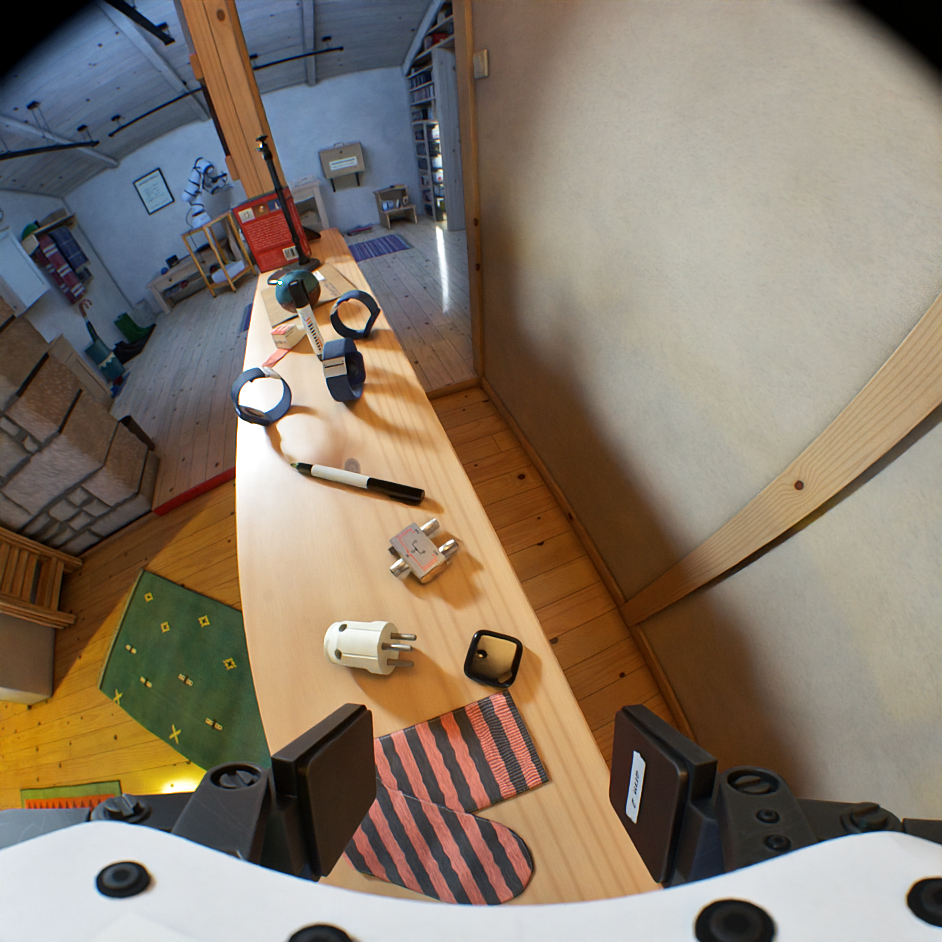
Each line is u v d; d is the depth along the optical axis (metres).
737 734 0.702
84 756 0.903
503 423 1.603
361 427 0.353
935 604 0.217
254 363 0.435
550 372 1.044
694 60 0.155
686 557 0.736
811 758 0.457
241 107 0.358
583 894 0.164
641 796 0.060
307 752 0.056
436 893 0.168
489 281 1.132
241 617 1.223
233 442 1.587
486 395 1.696
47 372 0.767
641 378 0.676
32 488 0.907
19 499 0.887
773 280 0.304
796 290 0.282
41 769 0.819
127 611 1.236
